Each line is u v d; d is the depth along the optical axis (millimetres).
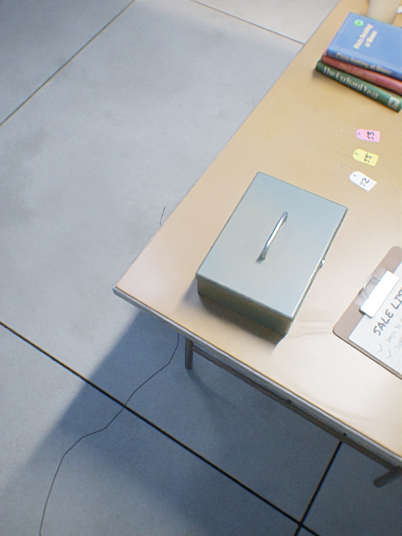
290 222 935
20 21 2467
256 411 1592
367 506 1463
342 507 1463
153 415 1590
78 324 1734
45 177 2027
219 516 1456
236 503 1471
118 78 2278
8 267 1840
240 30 2415
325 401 865
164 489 1491
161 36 2403
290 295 867
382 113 1166
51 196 1983
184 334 945
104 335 1715
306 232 925
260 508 1464
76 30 2431
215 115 2167
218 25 2434
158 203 1961
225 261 899
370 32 1168
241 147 1125
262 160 1107
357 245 1006
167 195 1978
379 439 836
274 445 1544
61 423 1582
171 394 1620
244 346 912
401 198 1056
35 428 1576
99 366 1665
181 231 1026
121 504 1474
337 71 1190
